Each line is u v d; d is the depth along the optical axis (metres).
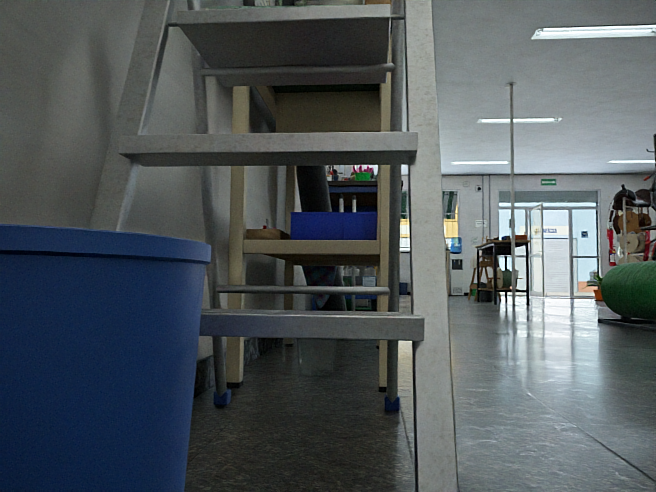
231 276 1.274
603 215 12.393
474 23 5.373
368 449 0.799
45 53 0.629
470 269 12.573
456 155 10.854
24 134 0.592
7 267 0.261
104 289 0.286
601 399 1.175
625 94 7.299
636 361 1.784
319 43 0.836
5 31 0.561
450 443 0.519
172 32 1.024
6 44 0.563
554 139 9.580
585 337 2.605
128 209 0.675
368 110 1.663
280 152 0.647
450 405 0.533
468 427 0.930
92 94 0.735
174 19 1.034
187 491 0.630
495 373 1.504
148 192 0.920
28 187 0.600
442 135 9.414
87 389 0.281
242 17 0.772
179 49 1.062
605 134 9.226
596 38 5.664
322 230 1.324
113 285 0.290
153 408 0.316
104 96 0.768
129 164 0.685
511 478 0.686
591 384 1.353
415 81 0.704
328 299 2.296
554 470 0.718
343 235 1.319
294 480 0.670
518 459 0.762
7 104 0.565
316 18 0.762
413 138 0.633
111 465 0.292
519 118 8.445
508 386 1.313
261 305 1.861
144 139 0.662
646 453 0.796
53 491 0.272
